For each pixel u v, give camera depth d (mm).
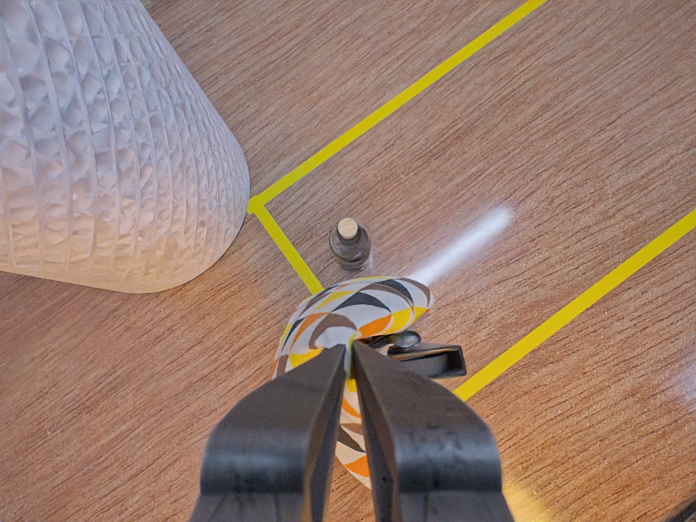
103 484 352
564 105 393
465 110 401
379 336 280
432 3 430
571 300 354
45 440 364
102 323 383
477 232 373
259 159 407
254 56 434
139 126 219
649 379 335
